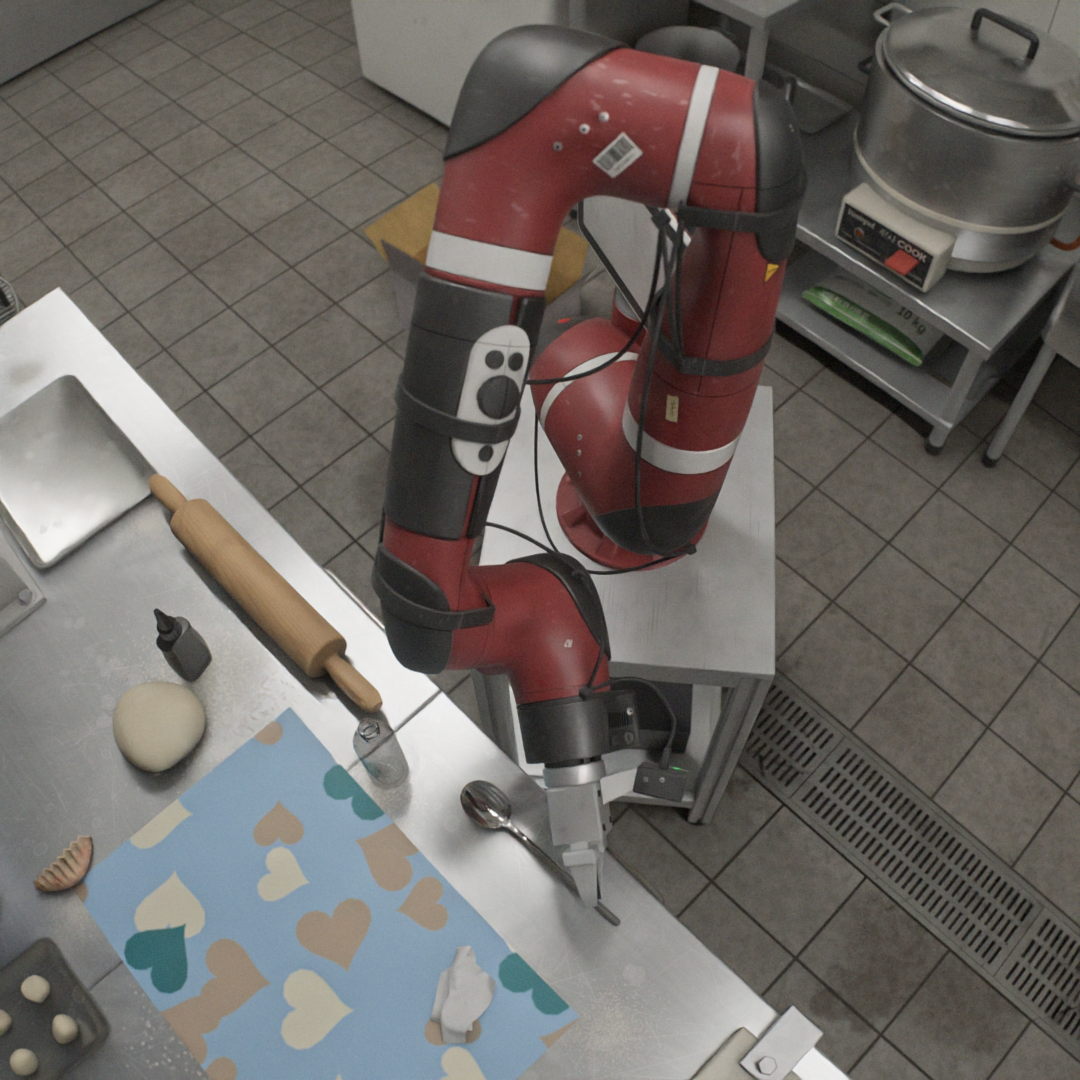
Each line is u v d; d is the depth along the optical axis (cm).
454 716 103.5
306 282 258.2
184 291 257.9
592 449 96.5
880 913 172.0
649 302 72.7
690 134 61.4
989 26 178.0
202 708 102.0
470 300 66.7
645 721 166.4
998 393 236.1
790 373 239.3
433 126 294.2
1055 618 203.1
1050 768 185.5
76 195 283.2
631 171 63.8
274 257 263.8
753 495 137.4
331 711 103.8
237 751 101.3
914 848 184.6
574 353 100.8
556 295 237.7
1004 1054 157.3
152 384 240.5
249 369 242.2
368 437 230.4
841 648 200.5
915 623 203.2
